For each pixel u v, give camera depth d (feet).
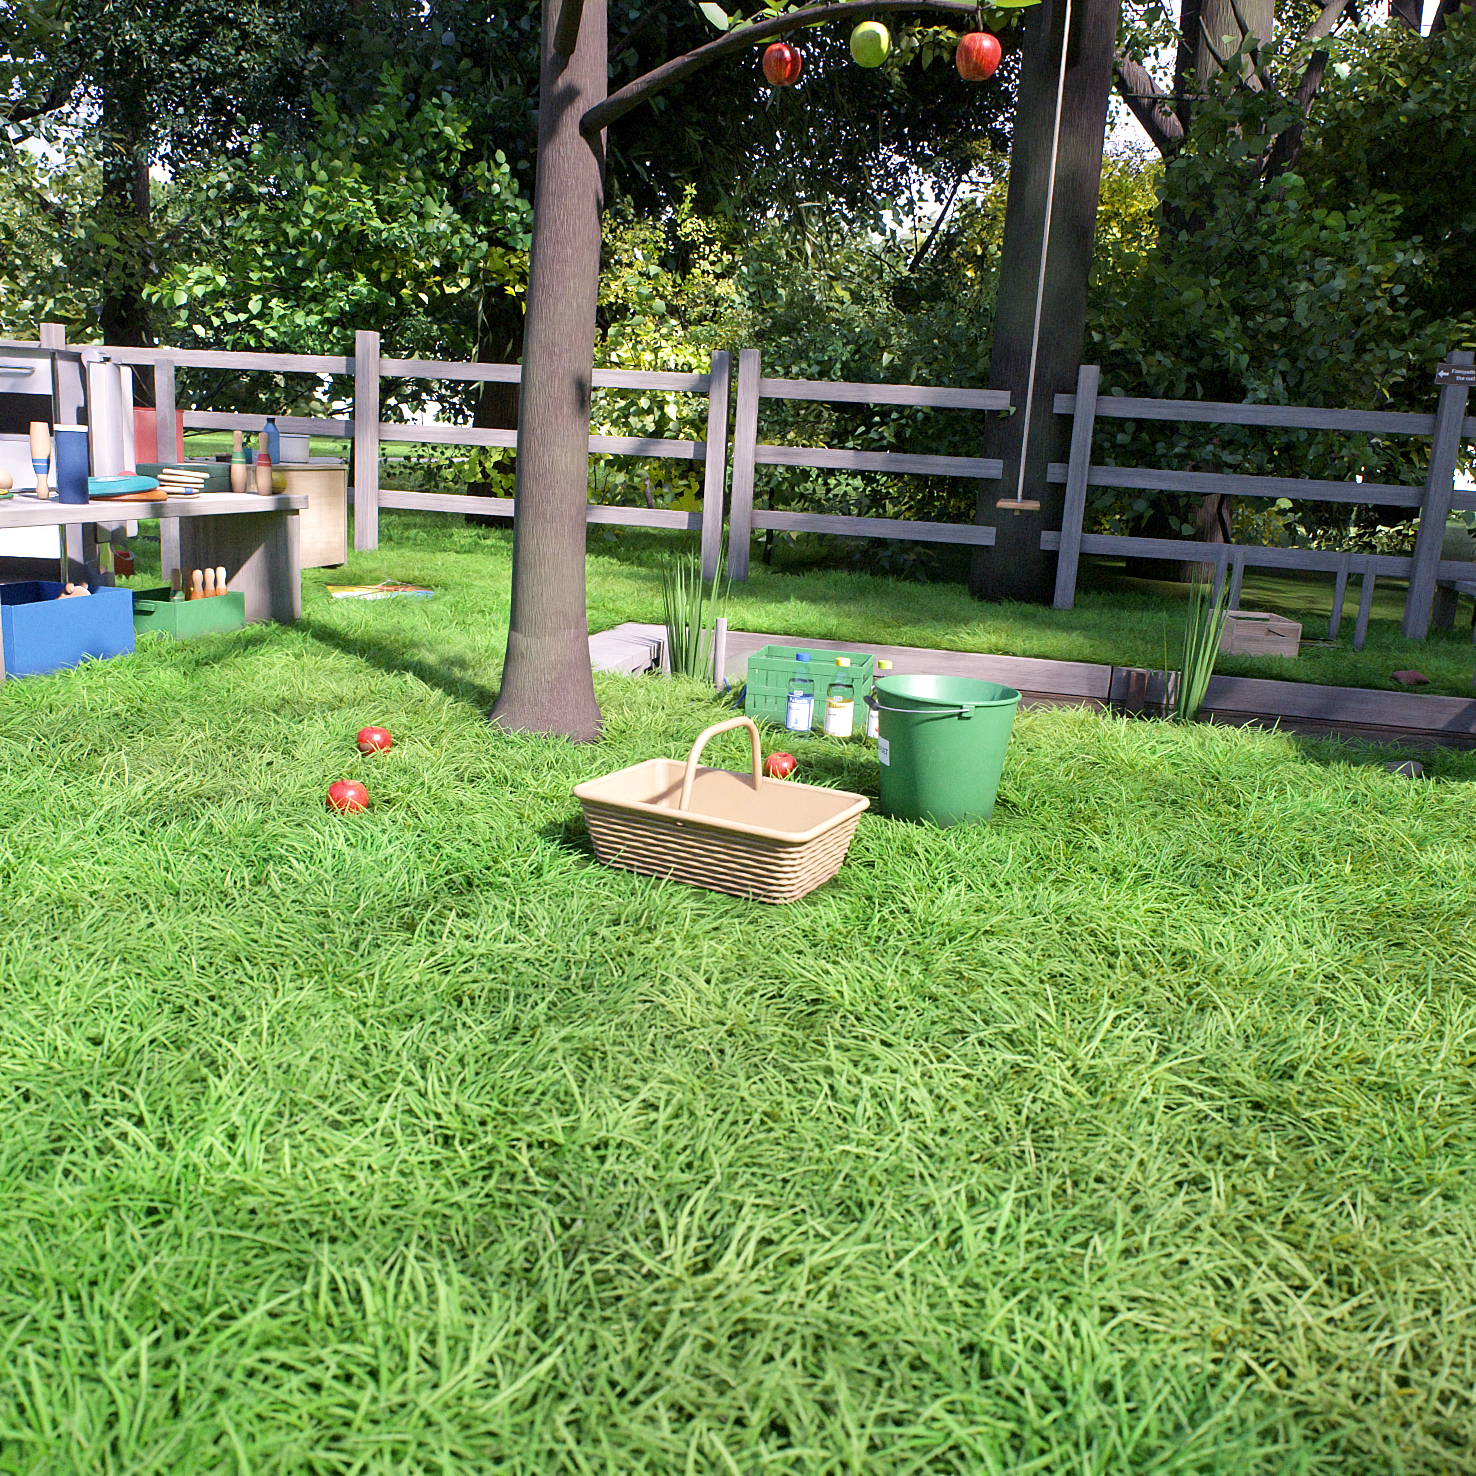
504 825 7.398
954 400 20.346
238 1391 2.950
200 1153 4.000
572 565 9.764
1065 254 19.556
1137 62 24.746
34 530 13.616
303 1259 3.509
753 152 30.198
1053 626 18.043
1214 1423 3.019
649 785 7.691
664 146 29.635
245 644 12.590
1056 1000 5.638
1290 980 5.781
